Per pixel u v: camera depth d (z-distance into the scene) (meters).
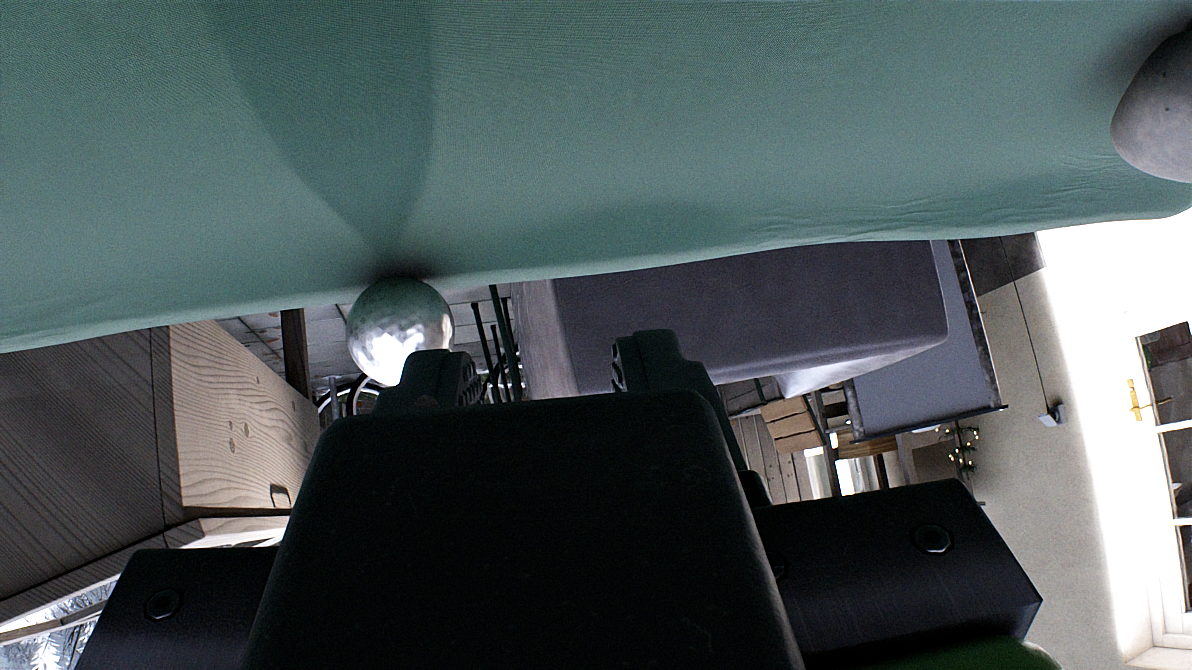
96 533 0.676
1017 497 3.129
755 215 0.302
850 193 0.302
